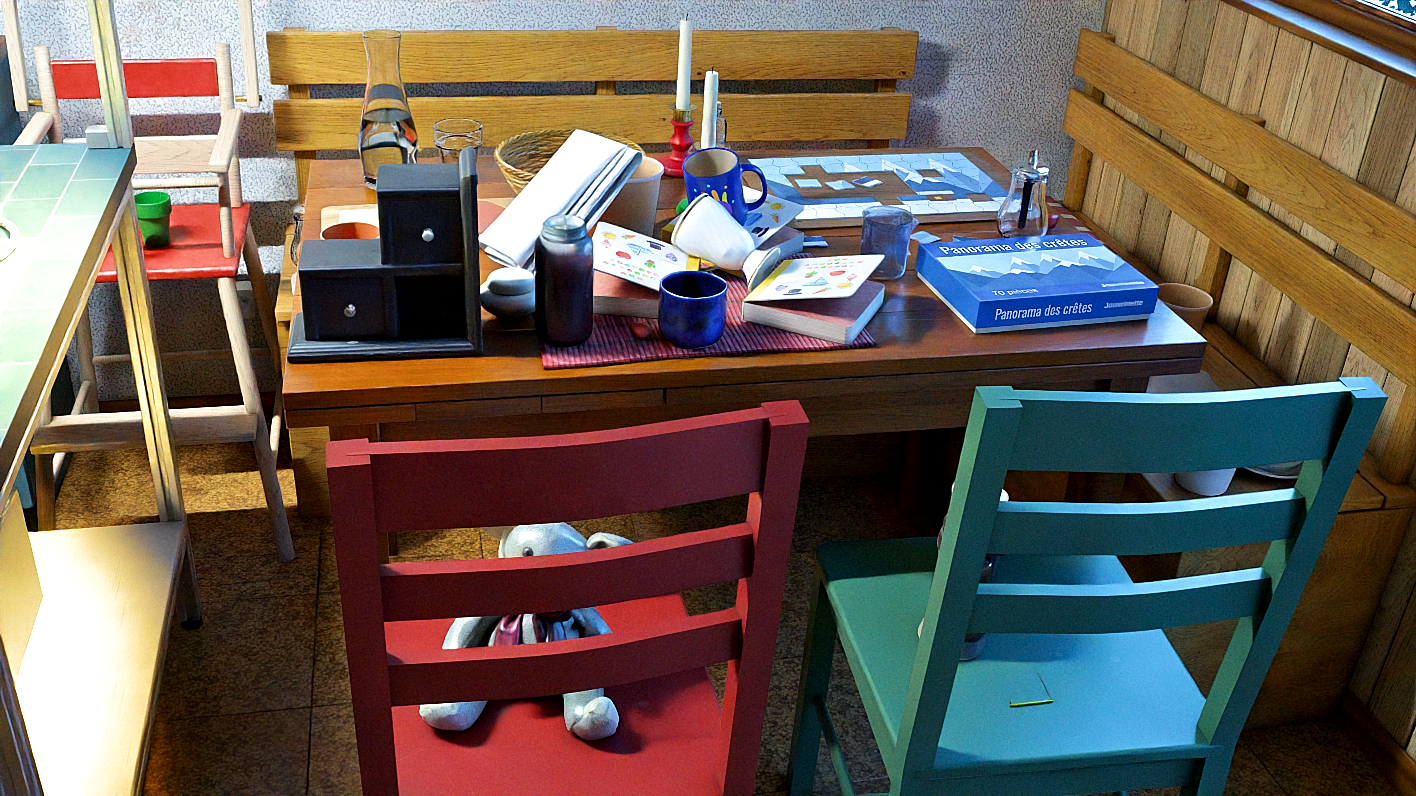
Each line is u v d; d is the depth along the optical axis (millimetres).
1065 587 1373
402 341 1626
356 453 1069
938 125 2934
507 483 1104
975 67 2886
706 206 1821
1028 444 1236
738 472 1174
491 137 2674
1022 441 1234
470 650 1235
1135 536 1314
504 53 2598
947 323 1803
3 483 1204
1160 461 1254
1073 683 1621
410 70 2574
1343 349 2198
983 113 2944
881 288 1815
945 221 2123
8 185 1751
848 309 1751
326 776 2023
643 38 2644
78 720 1776
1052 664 1650
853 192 2213
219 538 2533
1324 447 1294
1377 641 2155
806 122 2808
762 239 1902
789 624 2408
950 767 1490
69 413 2746
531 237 1828
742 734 1380
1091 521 1301
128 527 2162
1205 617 1411
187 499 2639
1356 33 2225
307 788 2006
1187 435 1243
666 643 1277
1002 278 1822
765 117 2782
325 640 2296
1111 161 2797
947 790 1522
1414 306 2032
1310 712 2240
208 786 1990
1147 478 2038
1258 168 2310
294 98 2570
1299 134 2275
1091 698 1599
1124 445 1242
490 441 1097
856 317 1731
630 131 2733
